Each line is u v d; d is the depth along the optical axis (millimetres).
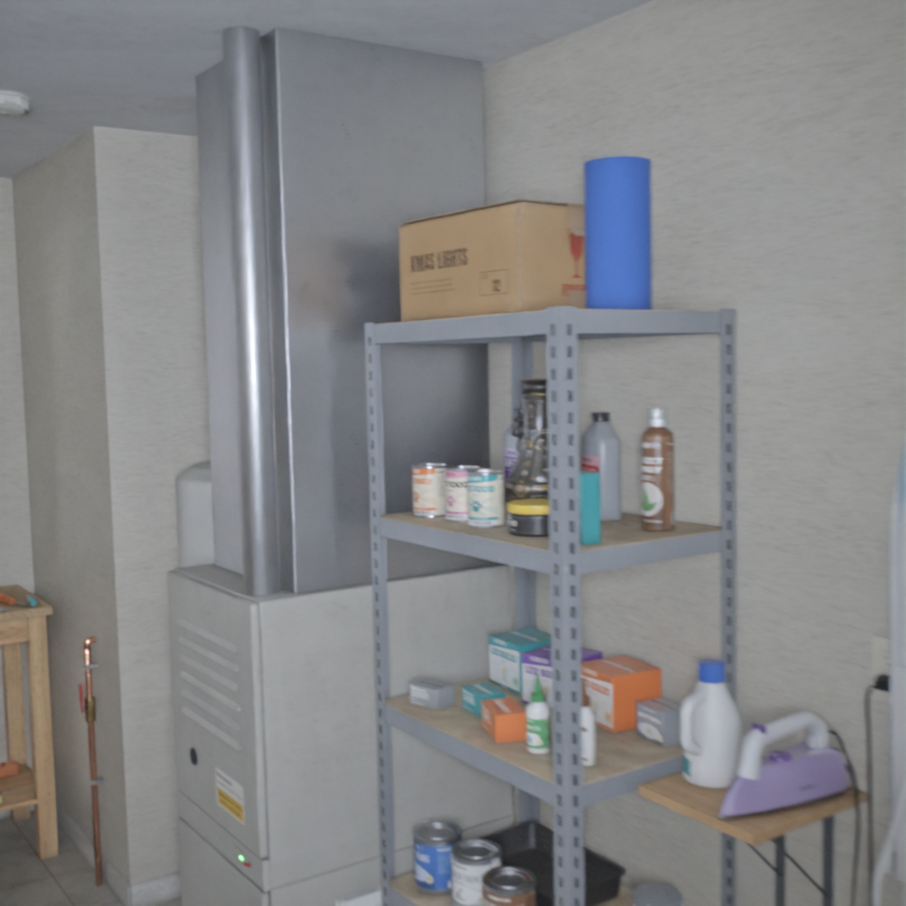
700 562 2263
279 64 2388
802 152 1993
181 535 3216
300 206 2435
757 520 2133
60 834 4098
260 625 2407
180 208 3470
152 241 3426
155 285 3439
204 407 3552
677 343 2277
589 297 2074
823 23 1939
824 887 2054
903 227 1837
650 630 2398
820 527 2013
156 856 3545
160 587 3502
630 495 2422
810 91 1970
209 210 2745
